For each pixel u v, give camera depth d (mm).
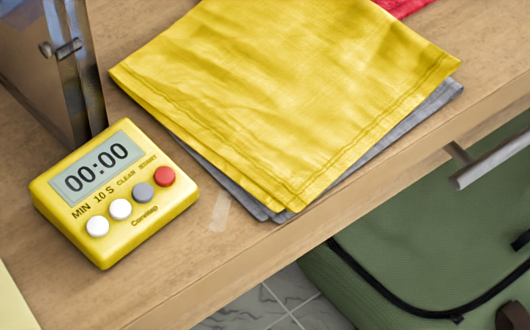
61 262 692
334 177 718
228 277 703
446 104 762
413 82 761
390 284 1405
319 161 724
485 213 1466
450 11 813
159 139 748
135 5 822
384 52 776
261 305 1523
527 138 828
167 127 745
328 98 755
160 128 754
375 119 743
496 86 771
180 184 705
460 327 1385
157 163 711
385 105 750
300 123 743
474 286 1401
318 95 756
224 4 802
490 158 816
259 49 777
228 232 704
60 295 679
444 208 1471
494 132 1547
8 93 774
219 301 792
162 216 695
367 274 1547
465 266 1419
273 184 714
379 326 1415
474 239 1442
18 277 687
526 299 1447
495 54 788
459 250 1434
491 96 767
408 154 747
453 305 1386
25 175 732
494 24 805
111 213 686
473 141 880
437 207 1472
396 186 848
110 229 685
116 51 795
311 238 817
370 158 732
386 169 741
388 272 1415
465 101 763
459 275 1412
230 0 804
